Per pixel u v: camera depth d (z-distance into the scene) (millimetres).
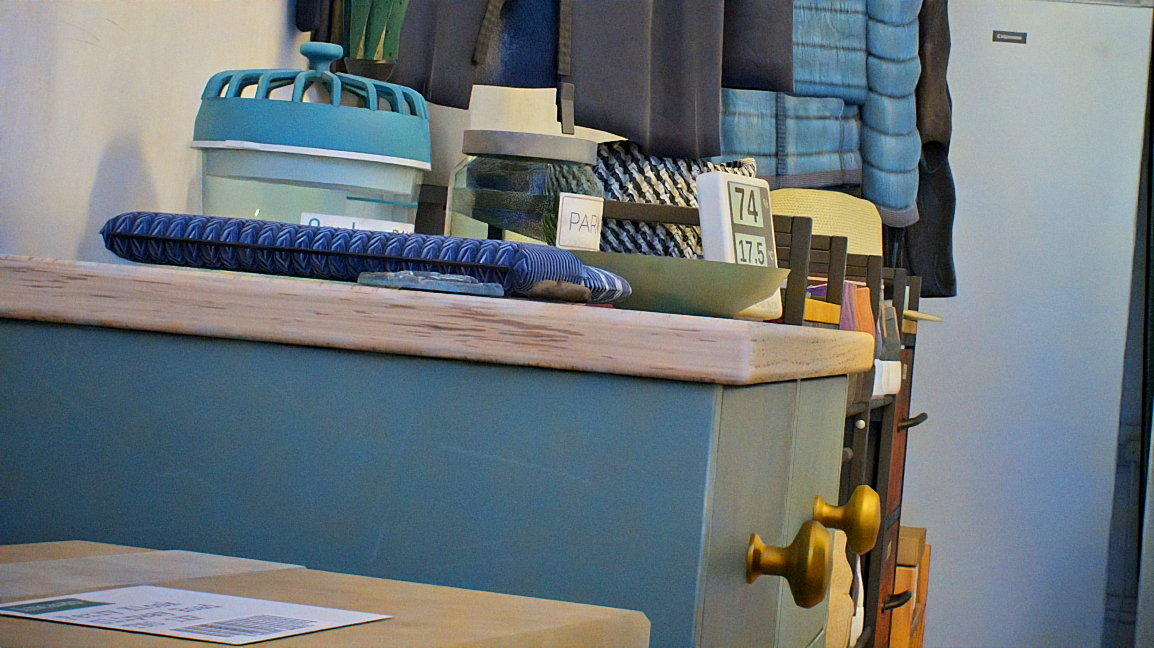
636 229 2093
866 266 2891
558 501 1039
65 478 1063
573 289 1202
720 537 1085
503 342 1037
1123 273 5926
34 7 1425
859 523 1499
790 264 2059
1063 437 5922
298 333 1047
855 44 3721
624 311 1035
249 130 1504
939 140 3979
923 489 5952
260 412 1055
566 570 1037
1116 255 5930
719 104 2103
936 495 5948
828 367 1369
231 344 1058
